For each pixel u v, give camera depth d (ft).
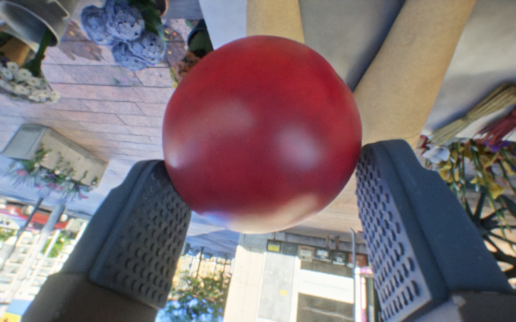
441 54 0.921
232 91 0.193
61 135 10.747
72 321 0.183
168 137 0.231
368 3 1.024
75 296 0.187
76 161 11.606
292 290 23.577
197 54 3.443
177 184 0.245
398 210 0.180
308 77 0.198
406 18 0.908
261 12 0.931
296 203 0.213
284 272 24.324
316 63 0.214
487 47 1.113
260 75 0.193
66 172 11.161
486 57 1.157
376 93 1.120
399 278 0.180
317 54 0.232
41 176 11.220
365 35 1.155
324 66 0.219
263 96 0.188
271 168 0.192
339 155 0.207
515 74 1.214
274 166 0.192
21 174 9.608
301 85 0.193
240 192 0.205
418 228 0.167
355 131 0.221
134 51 2.429
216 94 0.198
